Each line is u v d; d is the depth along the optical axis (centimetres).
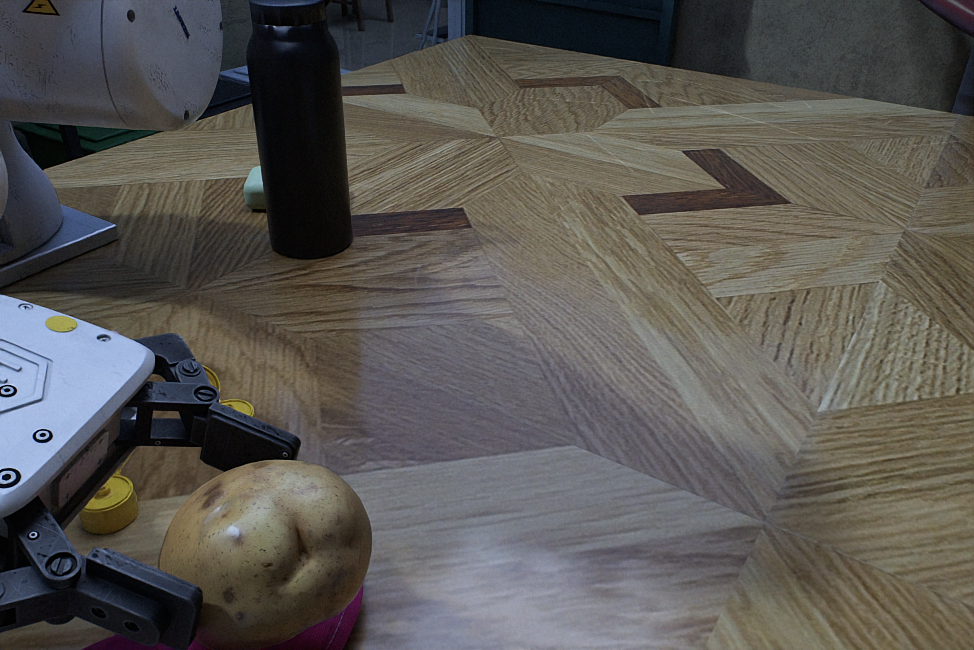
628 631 40.5
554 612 41.4
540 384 58.2
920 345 63.6
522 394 57.1
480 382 58.2
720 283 71.6
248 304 66.9
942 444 53.4
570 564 44.1
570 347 62.4
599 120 110.5
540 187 89.7
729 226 81.9
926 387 58.8
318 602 29.6
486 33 385.5
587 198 87.3
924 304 69.2
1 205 49.2
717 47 335.8
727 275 72.9
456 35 397.2
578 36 355.0
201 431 34.6
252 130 104.0
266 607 28.6
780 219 83.7
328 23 581.8
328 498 30.5
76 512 31.6
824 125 110.7
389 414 54.9
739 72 335.1
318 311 66.2
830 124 111.1
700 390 58.0
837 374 60.0
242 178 90.1
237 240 76.9
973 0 222.5
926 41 293.4
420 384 57.9
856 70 310.3
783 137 106.0
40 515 28.0
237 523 28.9
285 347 61.6
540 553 44.7
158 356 36.5
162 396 33.8
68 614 28.0
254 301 67.3
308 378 58.2
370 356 60.8
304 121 67.3
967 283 72.6
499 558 44.3
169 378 36.6
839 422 55.1
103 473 33.8
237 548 28.4
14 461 27.7
